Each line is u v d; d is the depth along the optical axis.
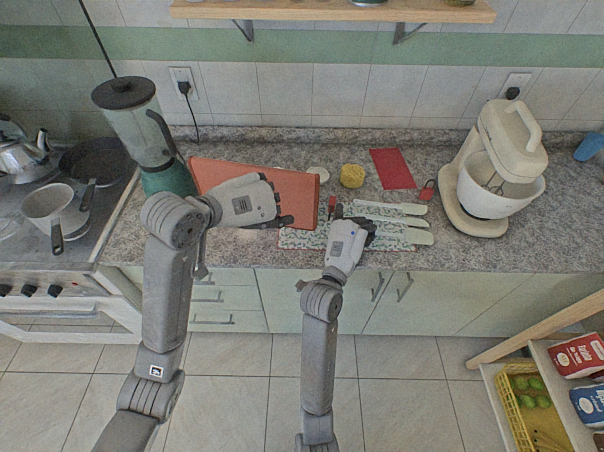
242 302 1.203
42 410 1.394
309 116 1.177
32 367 1.508
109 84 0.721
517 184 0.936
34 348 1.564
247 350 1.569
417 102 1.123
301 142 1.252
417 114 1.163
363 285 1.065
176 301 0.555
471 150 0.995
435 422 1.380
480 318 1.305
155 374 0.611
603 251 0.930
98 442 0.544
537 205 1.048
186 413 1.392
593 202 1.060
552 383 1.020
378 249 0.924
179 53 0.997
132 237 0.945
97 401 1.419
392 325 1.393
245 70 1.038
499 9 0.885
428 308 1.224
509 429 1.251
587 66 1.011
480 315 1.277
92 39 0.966
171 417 1.382
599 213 1.028
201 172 0.847
